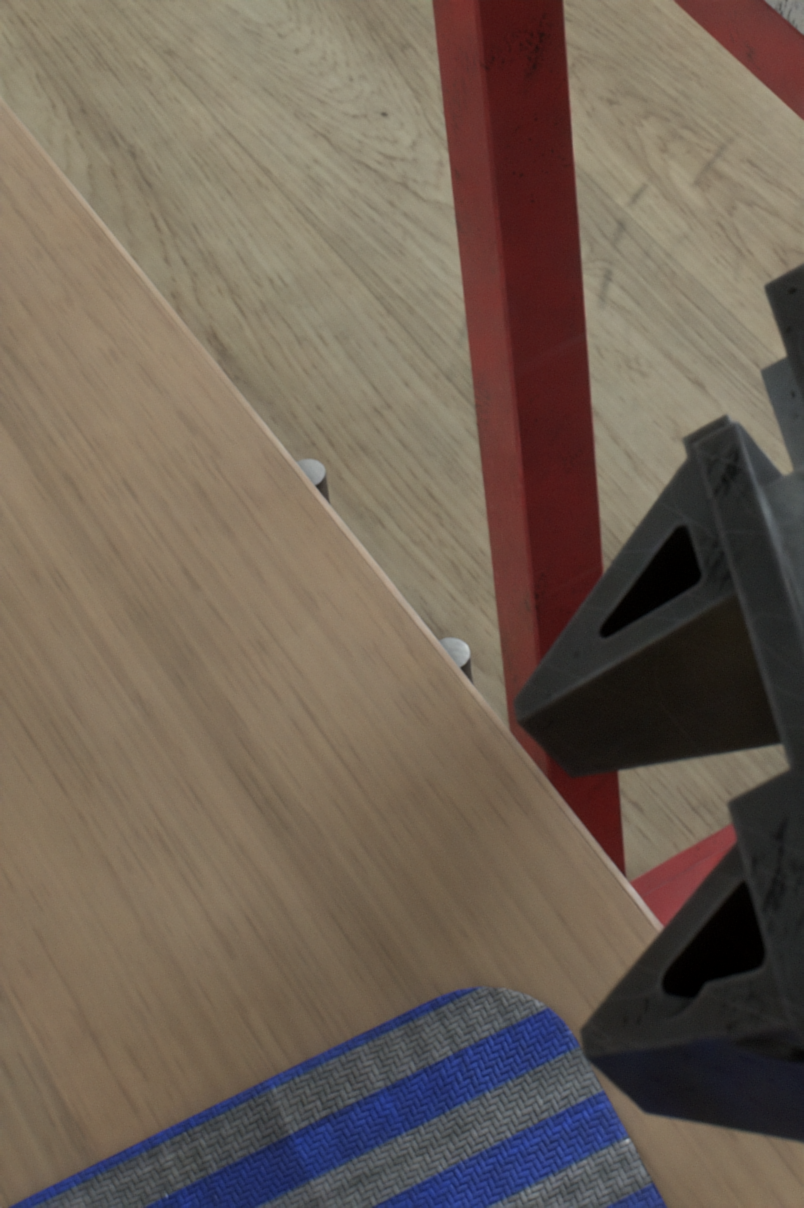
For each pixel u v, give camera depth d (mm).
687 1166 614
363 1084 631
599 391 2022
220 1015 648
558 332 1226
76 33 2380
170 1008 650
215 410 791
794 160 2198
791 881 342
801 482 385
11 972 660
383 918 664
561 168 1172
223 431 784
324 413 2024
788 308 405
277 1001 649
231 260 2153
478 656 1849
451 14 1124
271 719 709
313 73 2318
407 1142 620
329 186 2210
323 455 1993
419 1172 615
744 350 2044
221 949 661
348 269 2137
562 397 1250
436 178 2209
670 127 2237
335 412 2024
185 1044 643
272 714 710
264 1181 616
